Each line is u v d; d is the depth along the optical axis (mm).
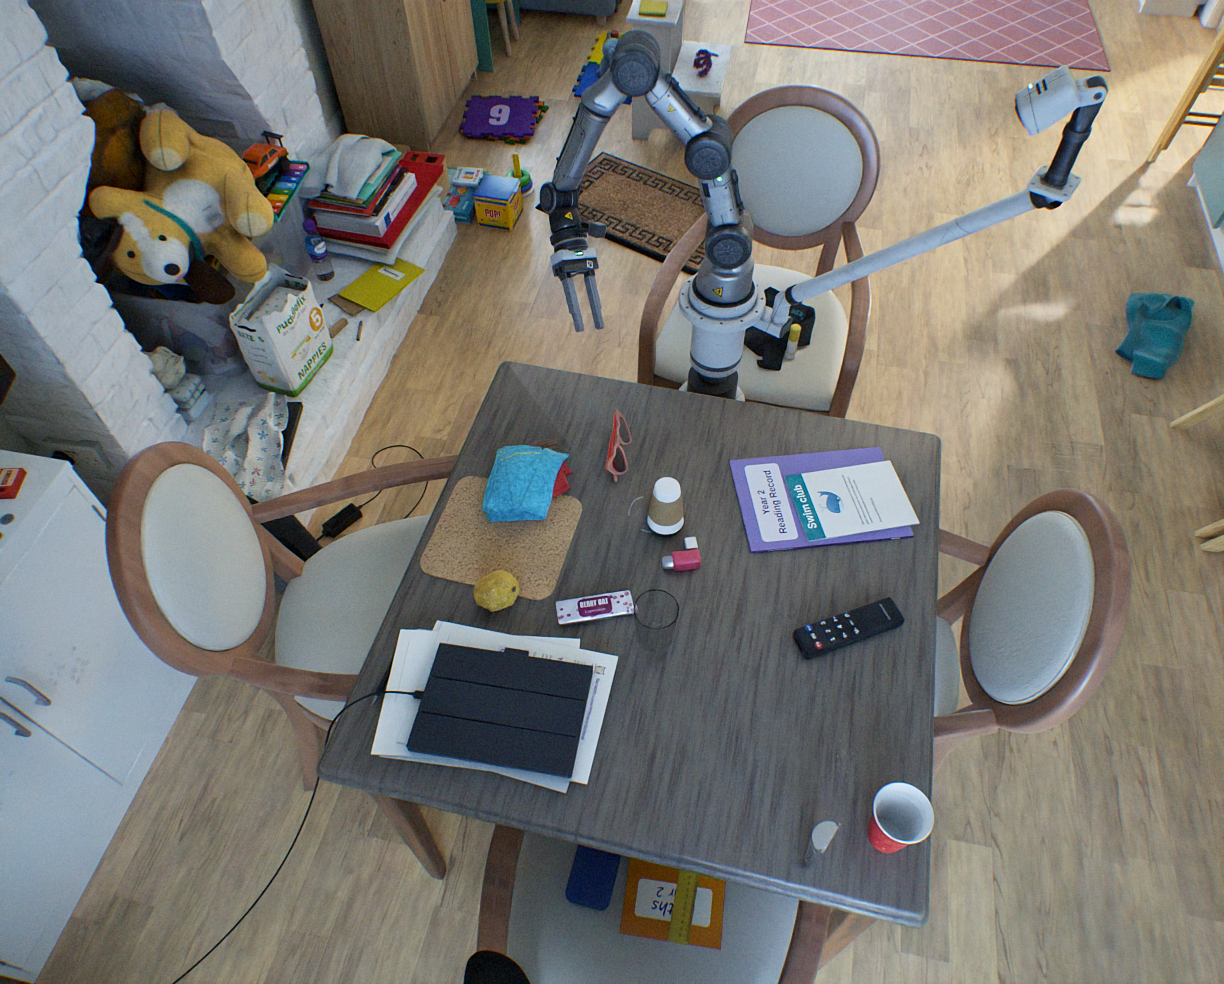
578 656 1390
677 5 3318
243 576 1590
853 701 1367
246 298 2424
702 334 1773
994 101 3849
